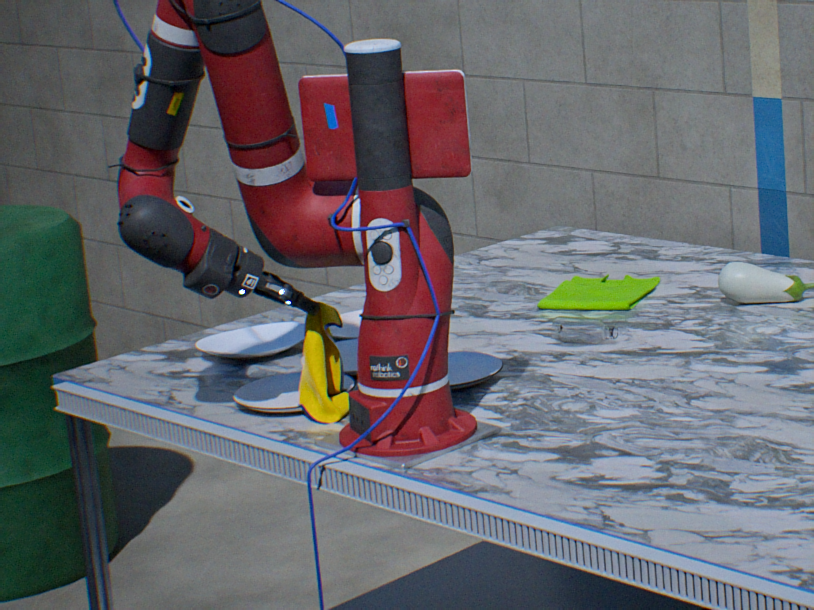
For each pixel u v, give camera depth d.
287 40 4.988
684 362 3.219
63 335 4.650
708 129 4.052
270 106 2.815
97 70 5.640
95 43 5.620
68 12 5.689
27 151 6.007
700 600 2.363
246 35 2.755
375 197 2.809
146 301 5.698
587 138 4.304
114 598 4.613
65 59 5.750
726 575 2.341
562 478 2.707
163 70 2.914
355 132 2.809
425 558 4.729
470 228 4.635
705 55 4.019
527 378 3.190
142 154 2.985
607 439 2.859
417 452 2.820
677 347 3.309
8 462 4.574
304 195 2.904
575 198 4.367
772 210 3.974
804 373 3.114
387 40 2.806
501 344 3.402
